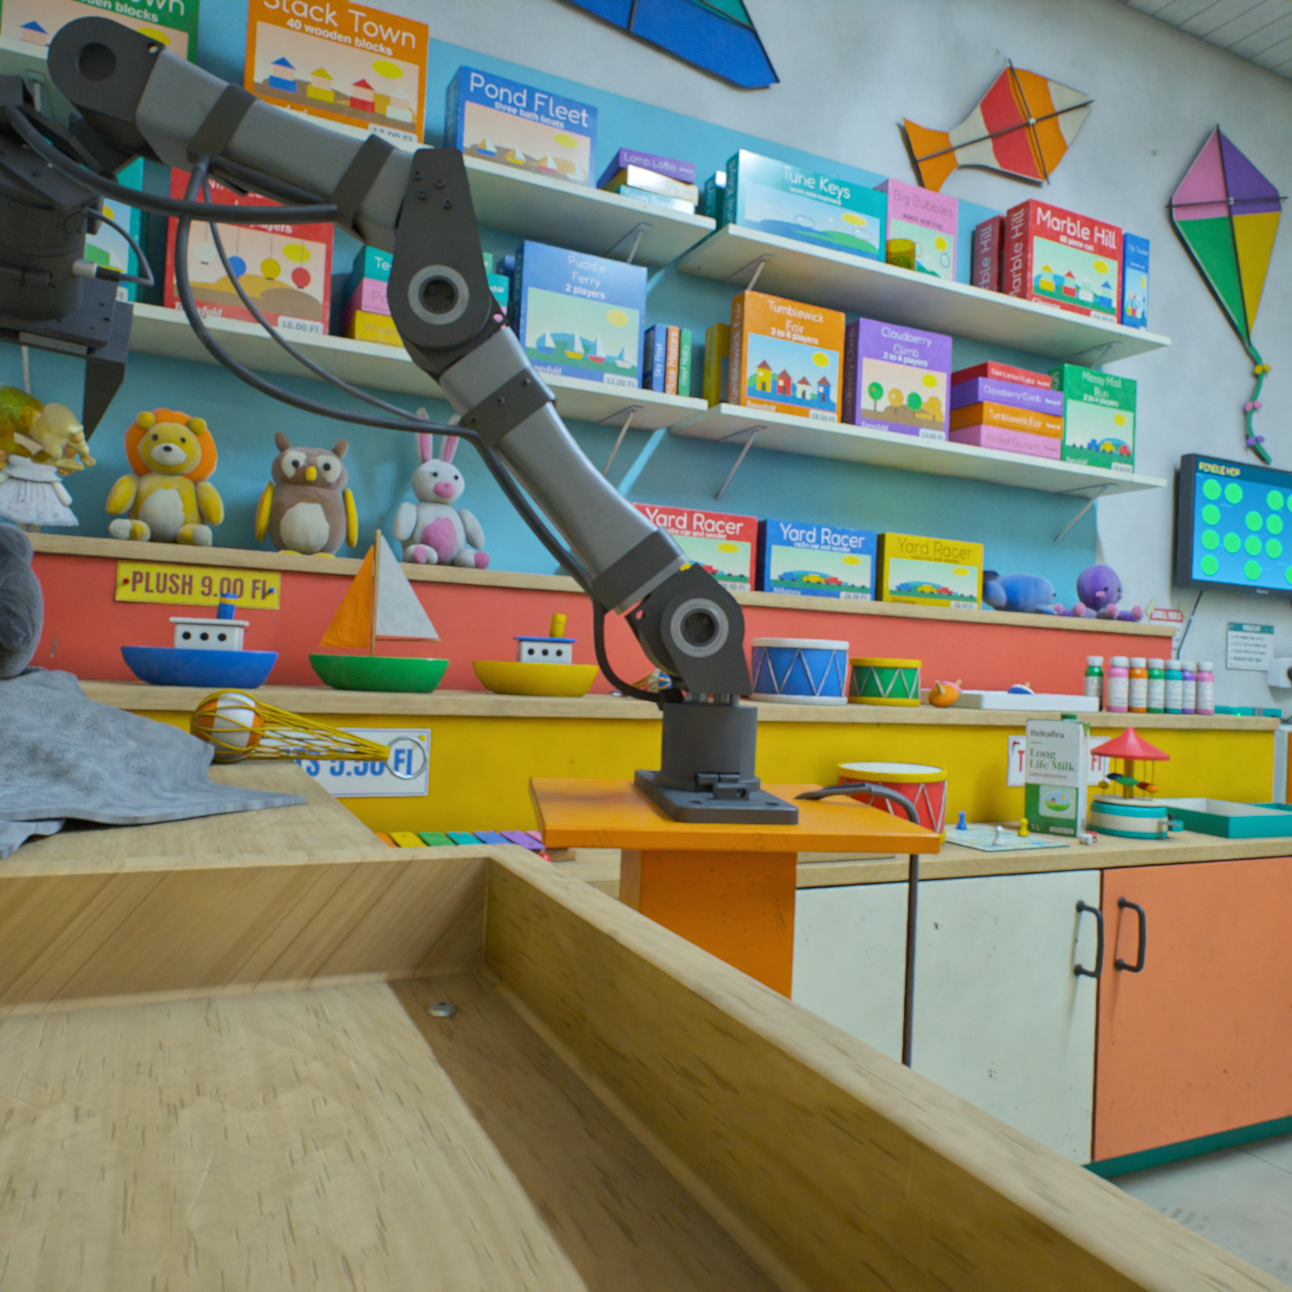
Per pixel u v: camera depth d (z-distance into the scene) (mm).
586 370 1835
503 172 1723
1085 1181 105
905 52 2374
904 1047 700
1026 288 2281
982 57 2475
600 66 2042
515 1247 140
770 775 1630
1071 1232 96
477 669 1551
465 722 1416
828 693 1727
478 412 646
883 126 2346
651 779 709
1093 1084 1571
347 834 499
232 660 1356
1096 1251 93
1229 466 2753
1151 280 2729
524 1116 180
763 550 1991
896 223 2250
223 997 233
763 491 2196
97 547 1435
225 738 753
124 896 228
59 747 523
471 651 1676
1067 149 2571
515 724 1447
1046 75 2566
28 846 437
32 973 220
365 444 1835
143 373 1681
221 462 1732
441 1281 132
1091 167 2634
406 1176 158
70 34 625
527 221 1901
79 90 625
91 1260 133
